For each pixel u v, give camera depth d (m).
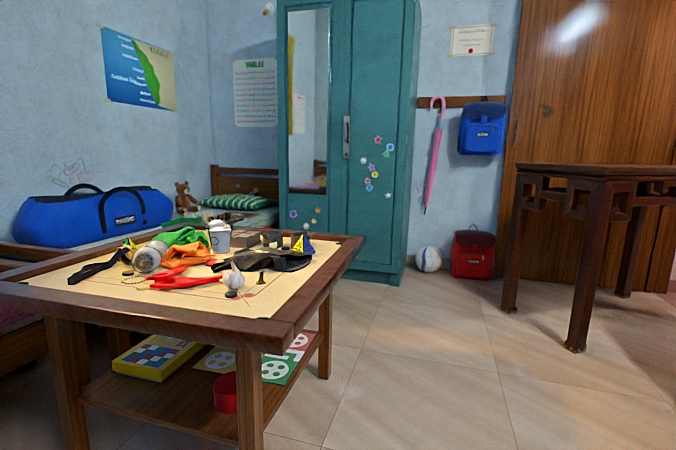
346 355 1.638
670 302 2.320
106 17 2.192
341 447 1.127
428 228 2.899
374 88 2.257
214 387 0.999
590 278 1.611
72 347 1.017
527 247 2.622
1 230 1.747
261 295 0.892
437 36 2.615
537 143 2.477
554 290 2.485
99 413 1.250
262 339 0.664
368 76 2.253
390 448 1.127
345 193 2.440
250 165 3.240
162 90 2.666
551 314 2.107
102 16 2.166
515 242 2.006
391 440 1.159
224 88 3.167
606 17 2.235
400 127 2.257
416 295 2.348
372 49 2.216
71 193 1.956
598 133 2.362
